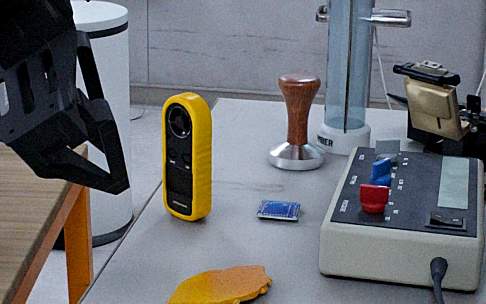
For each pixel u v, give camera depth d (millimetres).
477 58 3821
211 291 677
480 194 763
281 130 1060
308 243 781
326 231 702
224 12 3956
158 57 4080
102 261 2730
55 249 2797
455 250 680
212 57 4035
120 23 2705
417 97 923
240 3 3929
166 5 3991
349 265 706
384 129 1069
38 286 2576
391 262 697
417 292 701
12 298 831
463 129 923
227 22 3968
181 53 4055
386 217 712
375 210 716
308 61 3963
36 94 469
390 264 698
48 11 482
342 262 707
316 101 4015
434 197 750
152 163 3503
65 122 456
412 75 896
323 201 866
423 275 694
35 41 492
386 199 718
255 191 888
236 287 683
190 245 775
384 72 3917
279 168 946
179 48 4048
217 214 835
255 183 907
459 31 3797
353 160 829
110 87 2727
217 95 4089
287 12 3905
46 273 2651
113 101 2751
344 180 787
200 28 4000
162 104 4151
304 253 763
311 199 871
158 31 4039
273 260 750
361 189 720
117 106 2771
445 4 3769
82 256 1210
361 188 720
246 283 689
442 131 932
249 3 3922
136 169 3442
